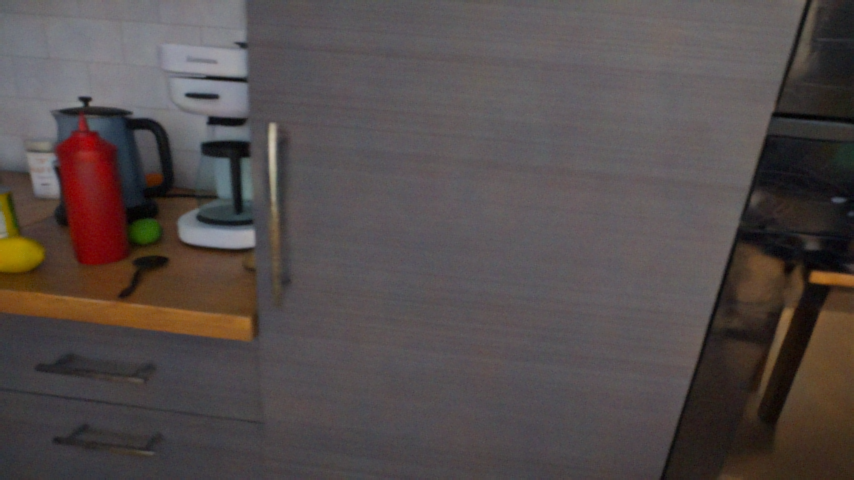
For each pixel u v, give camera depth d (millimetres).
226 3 1083
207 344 704
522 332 632
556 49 517
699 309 601
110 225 751
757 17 491
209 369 719
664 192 557
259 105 563
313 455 731
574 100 532
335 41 533
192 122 1180
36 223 912
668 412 654
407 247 606
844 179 536
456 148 561
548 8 504
